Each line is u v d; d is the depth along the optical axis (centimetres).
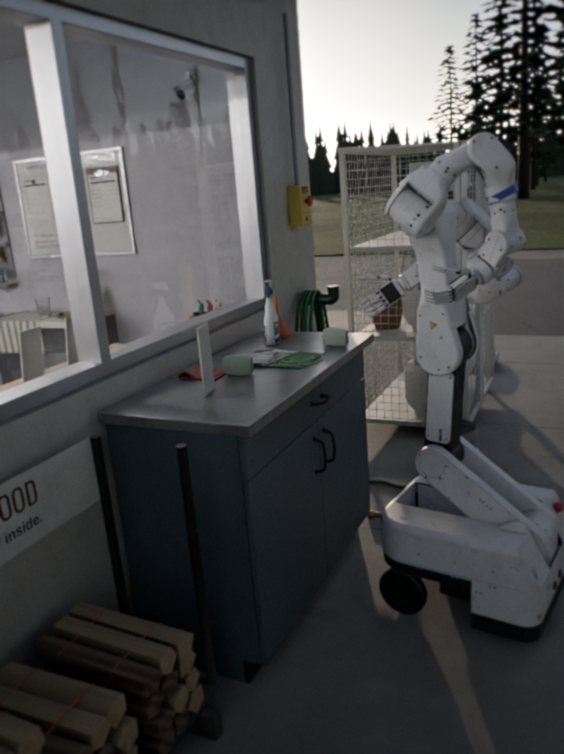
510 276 236.5
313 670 221.6
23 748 129.0
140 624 184.8
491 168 192.4
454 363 222.3
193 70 350.8
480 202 402.9
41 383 198.4
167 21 236.4
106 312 412.8
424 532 230.1
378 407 443.2
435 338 223.7
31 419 187.8
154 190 383.1
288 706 206.8
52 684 163.1
